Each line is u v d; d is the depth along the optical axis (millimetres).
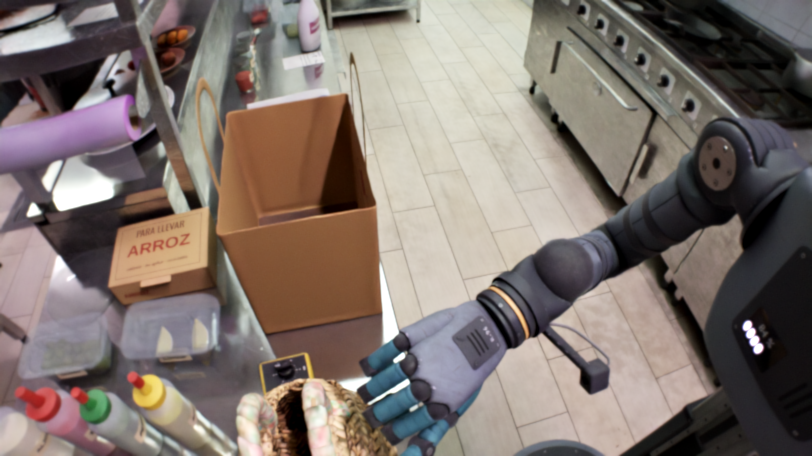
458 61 3044
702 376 1580
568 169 2342
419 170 2305
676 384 1566
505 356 1665
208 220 817
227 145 680
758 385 338
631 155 1814
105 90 859
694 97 1390
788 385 304
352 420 414
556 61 2278
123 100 575
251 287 632
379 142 2445
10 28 563
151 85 647
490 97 2756
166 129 717
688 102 1391
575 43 2035
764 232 339
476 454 1427
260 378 682
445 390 343
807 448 295
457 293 1842
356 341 731
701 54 1975
